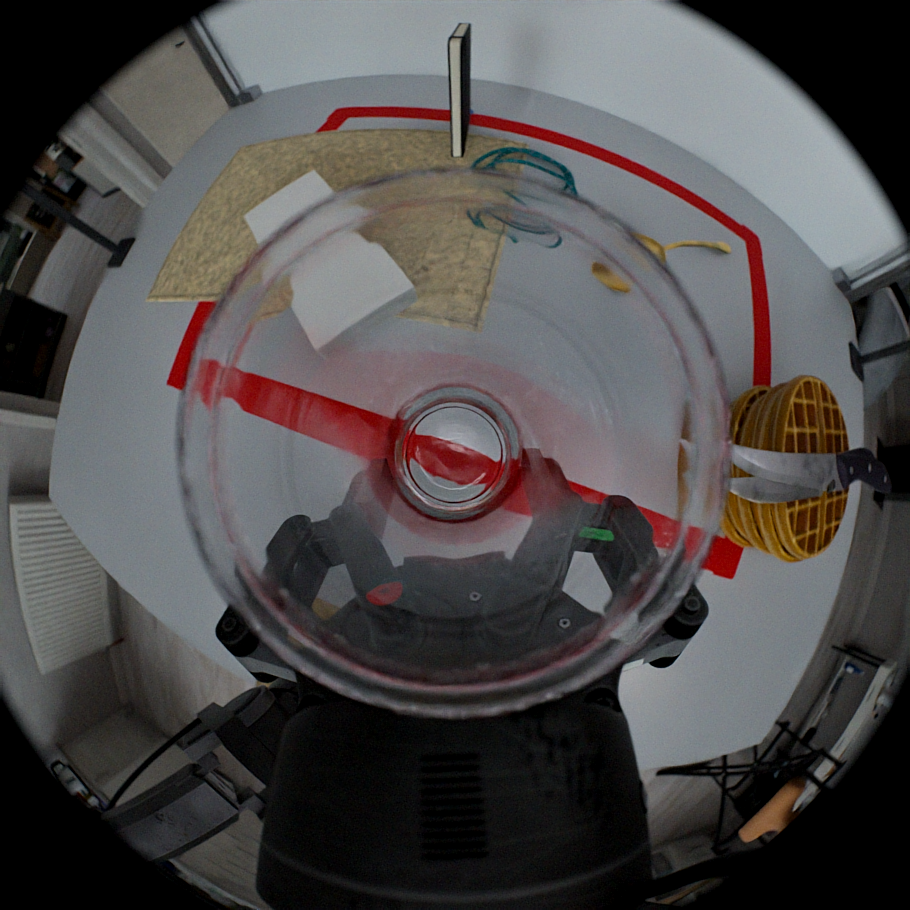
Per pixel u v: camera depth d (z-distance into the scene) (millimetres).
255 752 133
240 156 332
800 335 296
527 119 323
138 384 321
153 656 1114
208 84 319
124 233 1256
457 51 148
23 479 517
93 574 907
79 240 1319
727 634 285
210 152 343
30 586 476
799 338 296
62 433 327
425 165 316
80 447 323
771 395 226
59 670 555
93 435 322
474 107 326
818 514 180
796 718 945
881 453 977
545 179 316
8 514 402
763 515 207
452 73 179
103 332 331
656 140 317
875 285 181
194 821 69
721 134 232
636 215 310
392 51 275
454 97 214
